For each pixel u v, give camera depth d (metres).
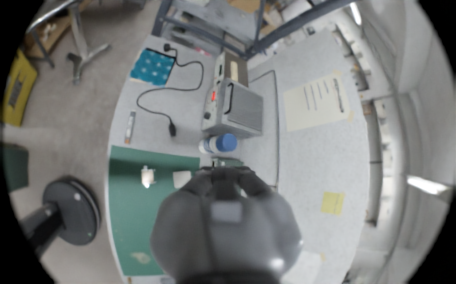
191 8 0.456
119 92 1.038
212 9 0.520
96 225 0.565
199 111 0.637
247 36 0.645
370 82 1.924
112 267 0.600
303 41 0.509
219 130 0.561
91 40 0.766
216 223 0.060
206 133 0.644
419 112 0.857
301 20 0.434
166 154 0.516
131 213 0.383
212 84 0.702
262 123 0.604
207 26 1.057
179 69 0.596
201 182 0.136
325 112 0.415
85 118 0.801
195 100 0.631
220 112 0.495
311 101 0.466
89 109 0.831
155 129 0.504
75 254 0.368
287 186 0.491
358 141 0.306
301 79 0.513
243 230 0.057
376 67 1.739
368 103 1.830
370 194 1.673
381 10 0.778
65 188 0.460
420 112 0.833
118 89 1.031
